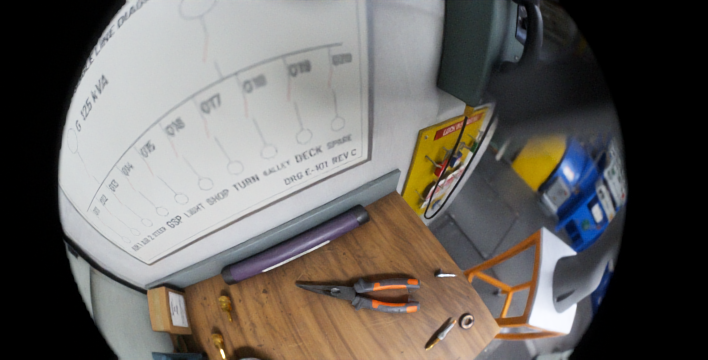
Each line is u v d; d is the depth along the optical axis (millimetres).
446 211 1305
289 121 179
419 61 200
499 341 539
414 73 214
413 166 390
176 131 113
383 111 244
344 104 196
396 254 331
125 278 144
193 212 184
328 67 153
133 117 70
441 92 269
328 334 243
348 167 285
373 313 263
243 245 291
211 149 150
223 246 277
